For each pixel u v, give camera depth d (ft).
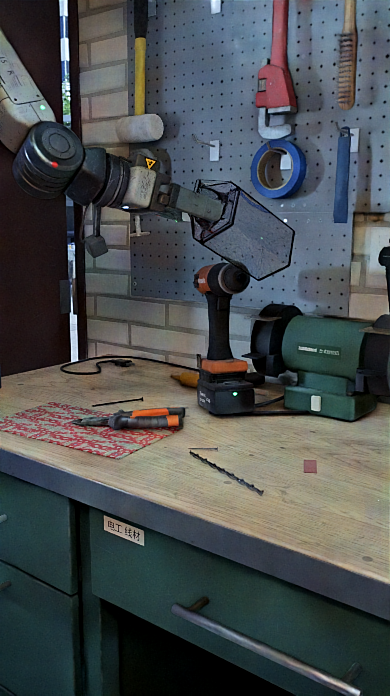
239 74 4.390
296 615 2.381
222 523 2.483
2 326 5.253
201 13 4.501
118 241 5.415
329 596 2.227
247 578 2.497
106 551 2.985
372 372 3.465
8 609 3.567
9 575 3.511
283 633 2.430
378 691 2.218
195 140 4.414
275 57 4.021
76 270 5.762
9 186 5.150
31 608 3.429
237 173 4.516
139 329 5.411
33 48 5.183
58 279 5.679
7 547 3.482
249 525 2.454
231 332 4.850
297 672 2.417
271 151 4.206
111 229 5.443
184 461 3.102
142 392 4.341
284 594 2.400
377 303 4.118
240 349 4.824
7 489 3.400
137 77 4.716
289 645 2.421
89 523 3.123
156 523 2.691
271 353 3.931
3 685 3.722
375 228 3.897
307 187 4.208
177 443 3.352
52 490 3.090
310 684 2.389
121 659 3.434
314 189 4.181
